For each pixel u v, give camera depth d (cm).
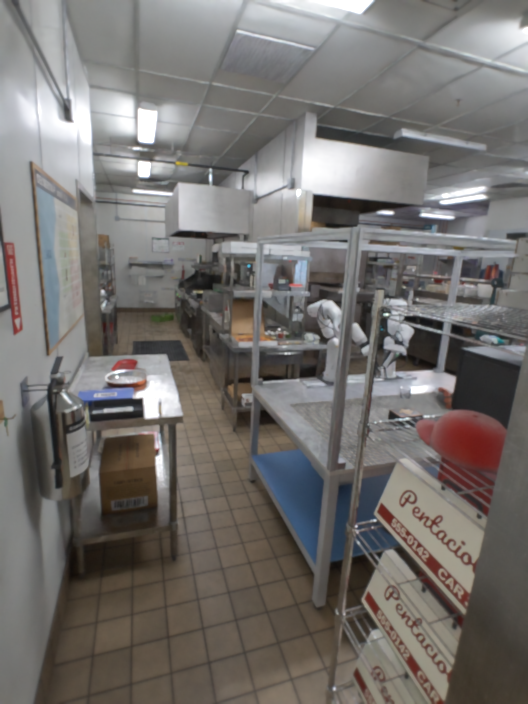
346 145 407.9
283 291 372.3
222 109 379.9
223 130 446.8
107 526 199.1
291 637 170.2
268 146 487.0
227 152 542.3
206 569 205.3
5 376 114.6
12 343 121.8
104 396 197.0
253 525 241.0
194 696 145.2
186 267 1069.0
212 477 291.1
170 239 1037.7
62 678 148.8
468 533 91.2
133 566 204.8
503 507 60.2
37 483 144.7
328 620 179.2
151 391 217.0
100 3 223.6
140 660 157.2
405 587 115.0
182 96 354.3
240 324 385.7
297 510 221.4
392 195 439.1
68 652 158.8
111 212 977.3
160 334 787.6
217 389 482.1
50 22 188.3
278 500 229.8
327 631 173.7
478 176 608.5
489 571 63.0
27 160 143.8
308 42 255.4
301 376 551.9
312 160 390.6
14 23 130.9
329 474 164.4
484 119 372.5
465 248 584.0
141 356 288.2
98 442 285.7
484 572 63.9
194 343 650.3
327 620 179.2
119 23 243.1
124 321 912.7
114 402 193.3
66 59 216.7
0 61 116.5
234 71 299.1
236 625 174.6
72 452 135.7
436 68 280.4
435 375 314.9
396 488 115.2
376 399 253.0
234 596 189.7
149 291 1054.1
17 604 117.5
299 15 227.0
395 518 112.2
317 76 302.9
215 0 216.9
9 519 113.7
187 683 149.6
